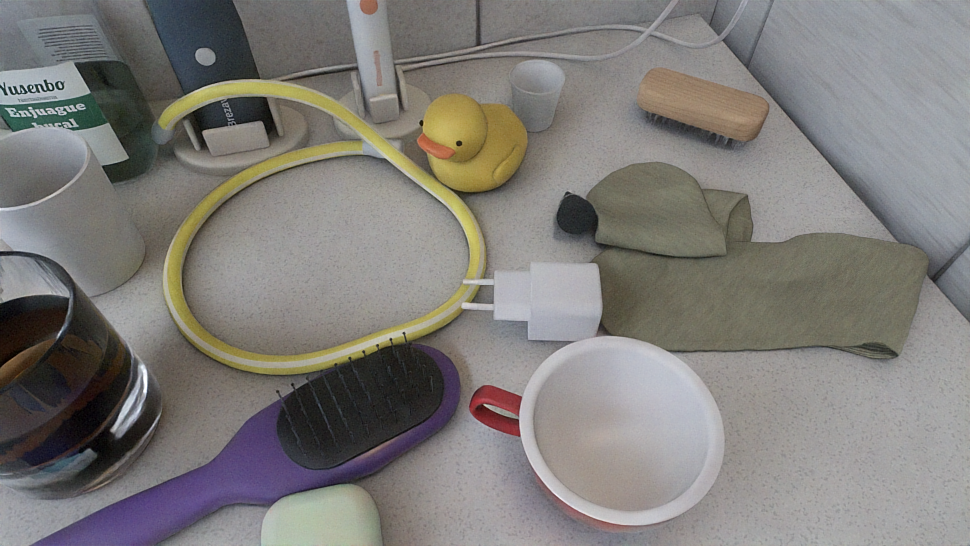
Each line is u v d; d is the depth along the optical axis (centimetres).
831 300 40.5
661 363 31.8
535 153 49.5
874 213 48.4
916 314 40.6
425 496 33.8
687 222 42.7
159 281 42.2
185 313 39.5
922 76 42.2
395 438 33.9
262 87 43.1
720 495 33.8
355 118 46.0
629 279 41.6
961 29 39.1
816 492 33.9
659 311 40.2
